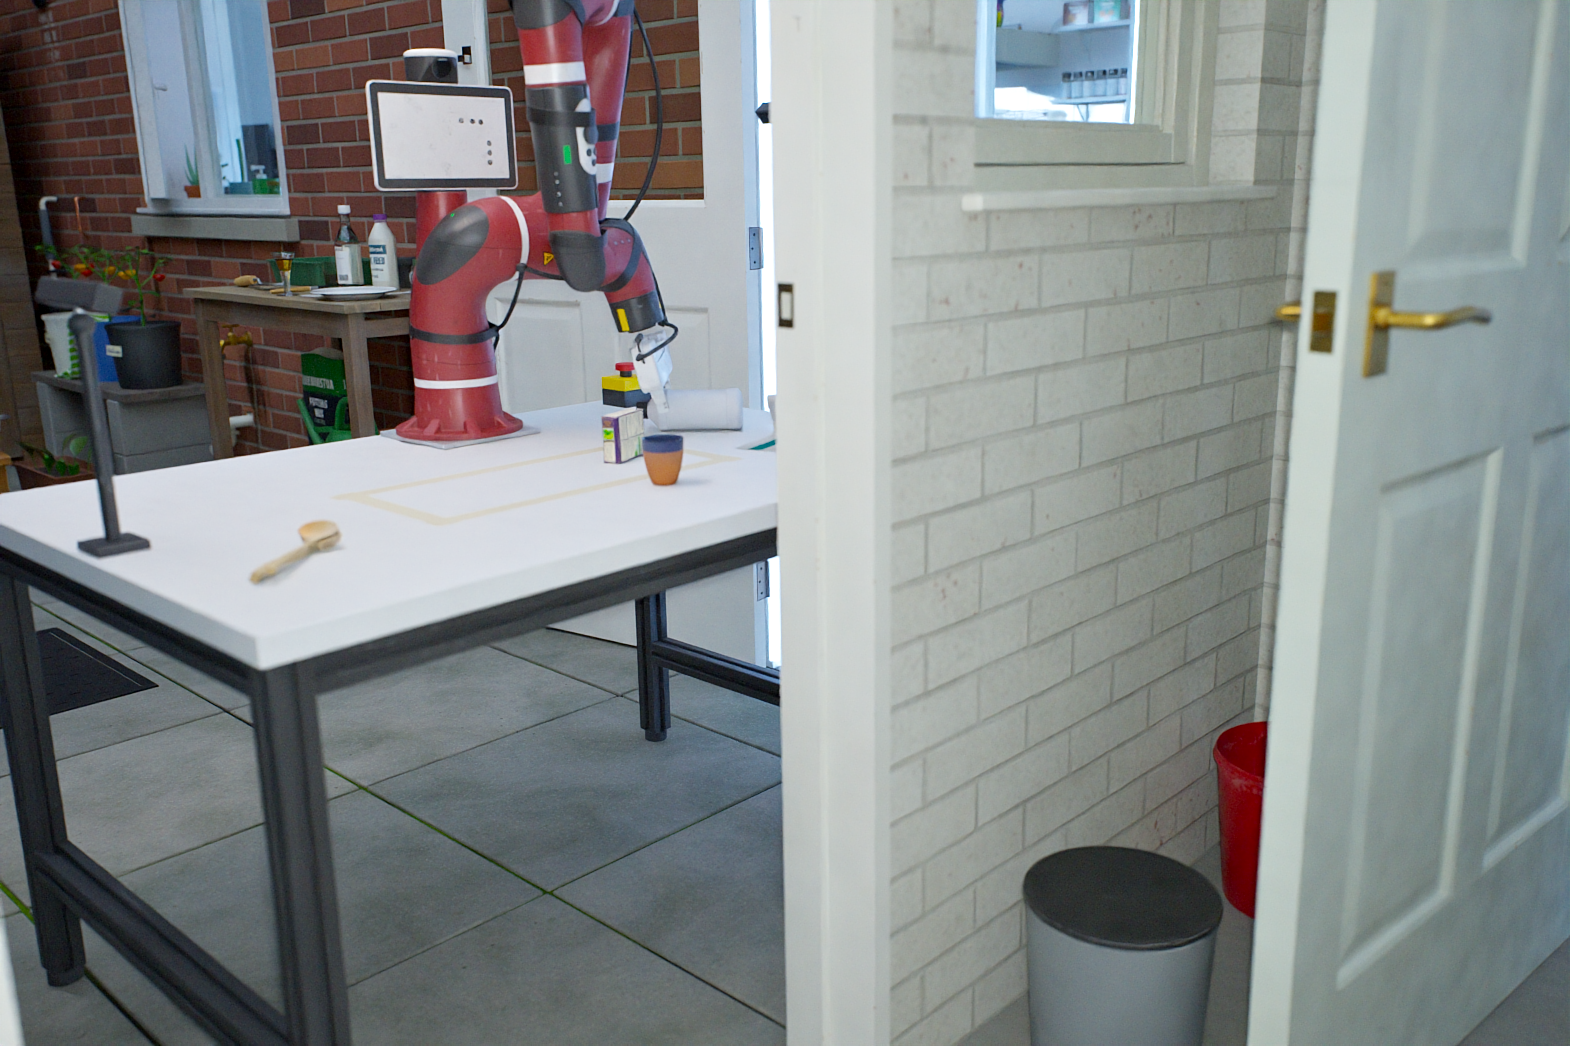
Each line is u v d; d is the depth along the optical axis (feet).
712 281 9.859
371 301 11.249
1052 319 5.602
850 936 5.449
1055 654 6.049
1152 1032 5.461
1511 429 5.109
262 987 6.477
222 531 5.414
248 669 4.295
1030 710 5.966
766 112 7.446
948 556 5.323
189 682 10.516
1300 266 7.136
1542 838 6.176
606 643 11.244
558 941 6.813
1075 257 5.656
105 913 5.757
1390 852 5.075
